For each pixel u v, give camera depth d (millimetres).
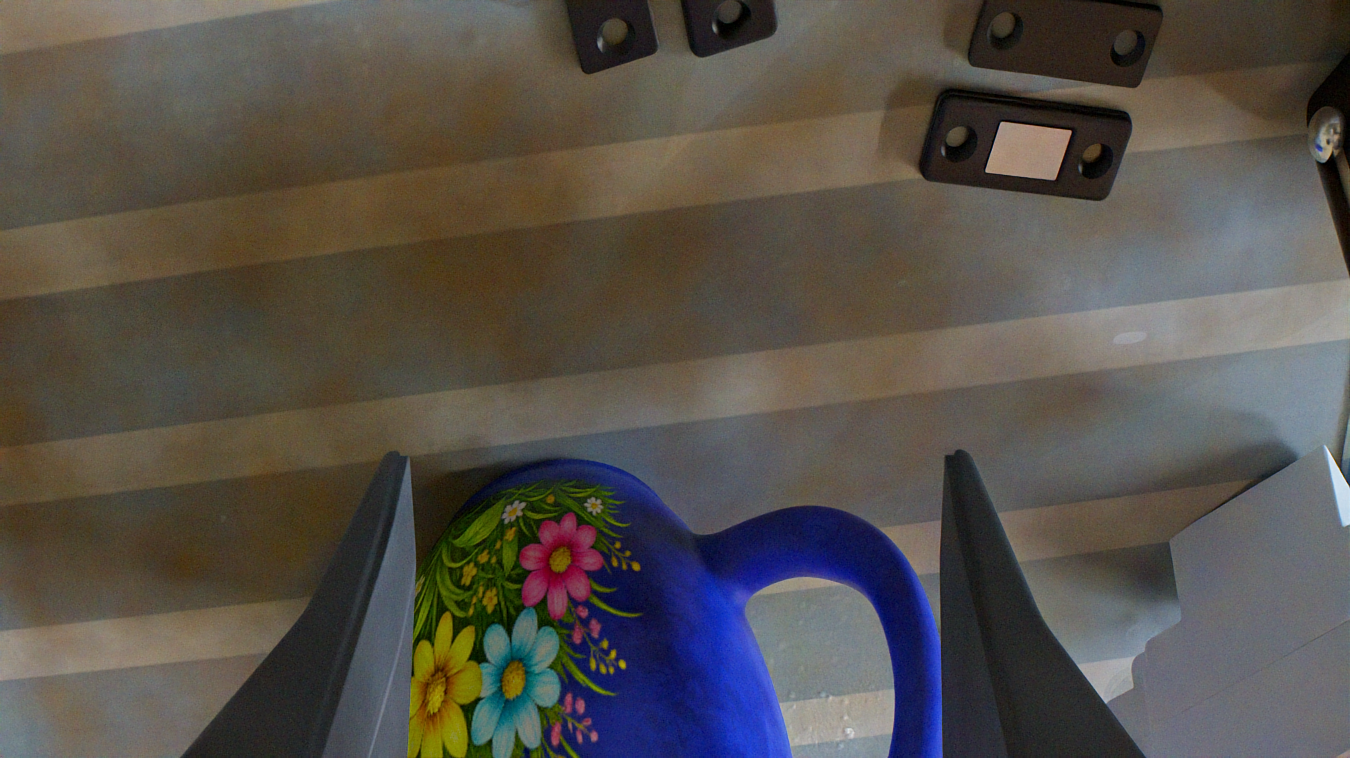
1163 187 399
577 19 383
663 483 463
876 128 396
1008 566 195
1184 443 445
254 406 455
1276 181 396
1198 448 445
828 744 520
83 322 442
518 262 424
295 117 404
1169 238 408
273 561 486
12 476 473
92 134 410
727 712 403
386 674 219
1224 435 442
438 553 451
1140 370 432
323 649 204
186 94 402
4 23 394
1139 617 483
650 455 457
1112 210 404
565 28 387
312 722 195
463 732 408
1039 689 180
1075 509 460
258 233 423
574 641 407
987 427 446
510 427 454
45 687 520
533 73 394
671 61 390
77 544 486
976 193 404
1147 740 450
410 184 413
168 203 420
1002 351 431
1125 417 441
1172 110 387
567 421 452
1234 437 442
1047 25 375
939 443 450
